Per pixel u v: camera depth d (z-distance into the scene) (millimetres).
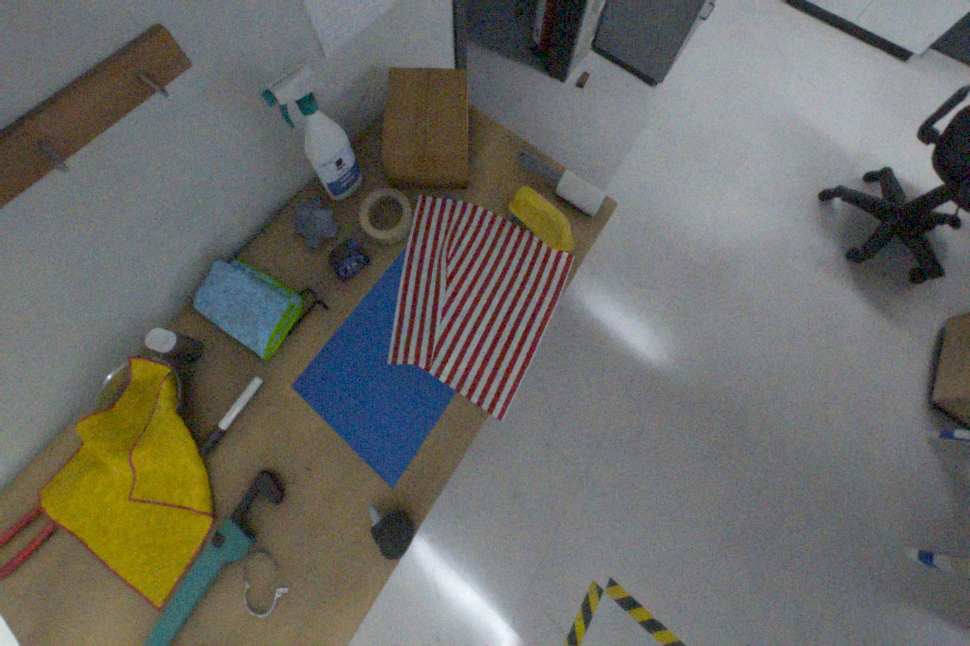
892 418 1454
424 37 890
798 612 1224
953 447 1424
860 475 1377
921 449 1417
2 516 566
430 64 963
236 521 558
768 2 2323
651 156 1866
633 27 1882
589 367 1483
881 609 1234
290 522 576
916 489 1367
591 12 1827
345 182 749
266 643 524
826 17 2261
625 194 1780
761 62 2131
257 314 655
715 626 1203
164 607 534
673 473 1358
